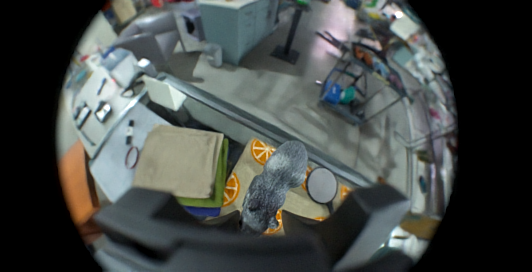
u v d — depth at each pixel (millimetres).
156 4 1566
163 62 1385
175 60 1817
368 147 1551
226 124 1469
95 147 373
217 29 1379
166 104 399
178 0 1425
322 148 1473
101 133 400
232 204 322
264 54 2017
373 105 1887
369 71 925
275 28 2359
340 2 5179
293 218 83
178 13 2599
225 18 1206
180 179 304
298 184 121
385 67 912
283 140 413
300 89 1784
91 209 399
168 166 316
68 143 1083
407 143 1690
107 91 482
